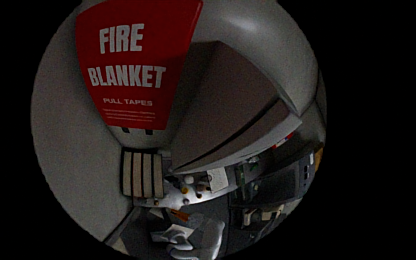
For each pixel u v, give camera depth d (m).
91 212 0.064
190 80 0.191
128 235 0.140
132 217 0.348
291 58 0.095
